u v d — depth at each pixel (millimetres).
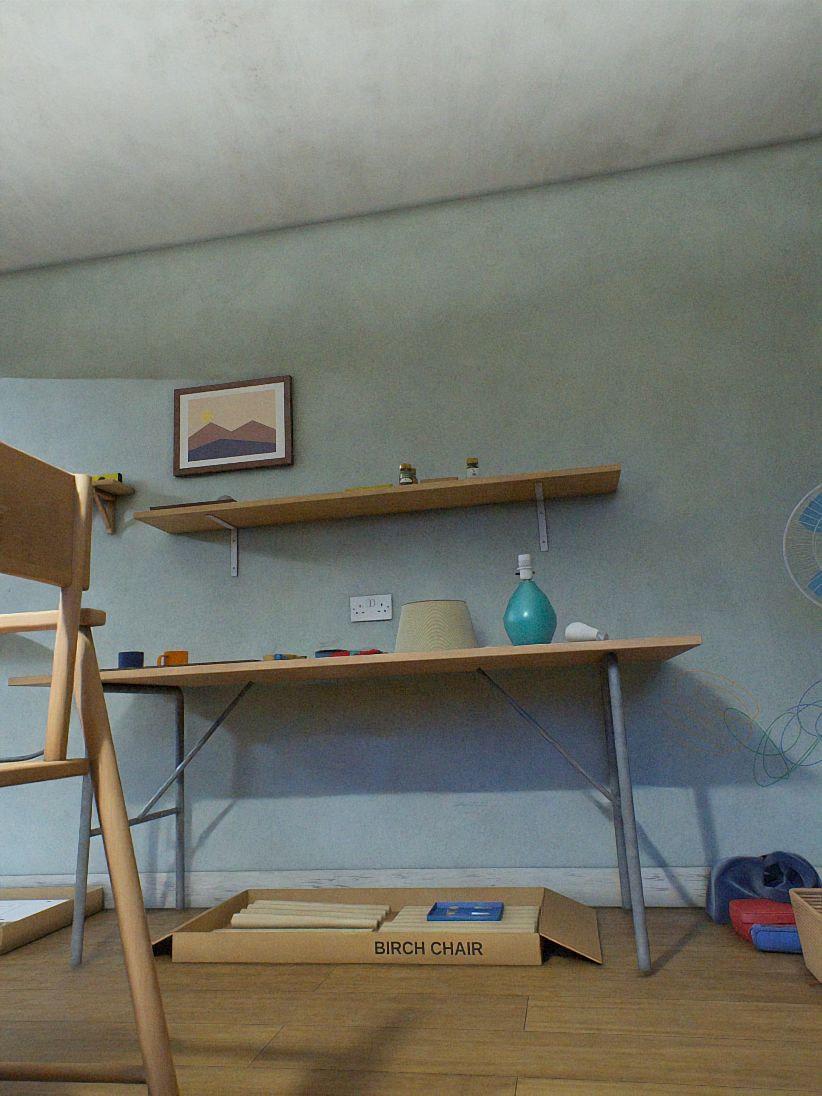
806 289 2653
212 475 2952
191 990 1838
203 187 2839
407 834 2567
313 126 2573
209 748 2752
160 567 2921
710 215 2767
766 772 2397
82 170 2731
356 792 2624
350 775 2639
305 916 2305
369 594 2746
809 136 2740
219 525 2840
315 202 2947
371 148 2683
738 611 2500
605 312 2774
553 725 2543
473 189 2916
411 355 2887
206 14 2159
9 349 3238
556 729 2539
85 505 977
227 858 2666
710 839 2393
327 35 2239
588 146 2726
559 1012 1600
